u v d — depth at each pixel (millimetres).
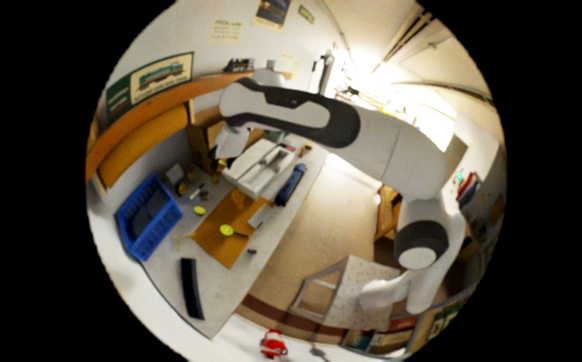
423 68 1309
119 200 269
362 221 1889
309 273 1270
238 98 193
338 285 511
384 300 317
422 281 178
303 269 1295
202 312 264
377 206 2163
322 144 175
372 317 348
